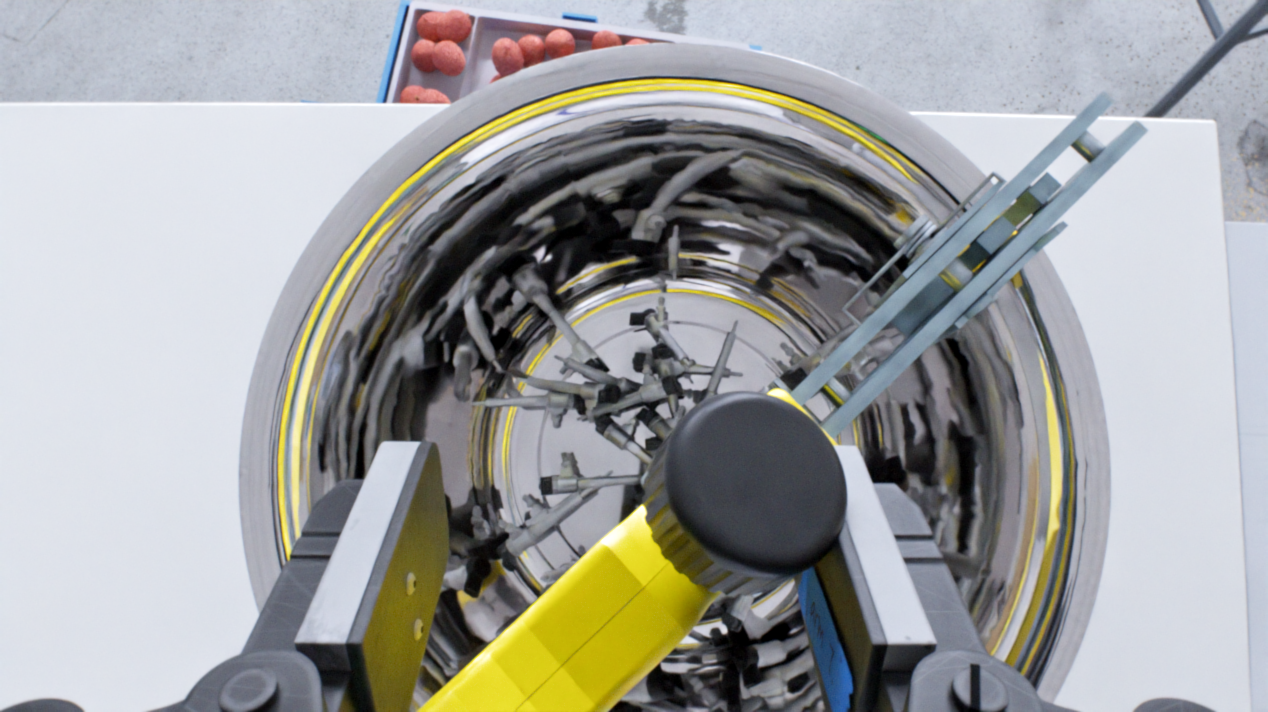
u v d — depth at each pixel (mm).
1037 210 169
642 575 104
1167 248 384
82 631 383
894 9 1267
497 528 372
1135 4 1249
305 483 281
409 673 100
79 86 1321
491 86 283
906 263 302
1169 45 1236
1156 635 358
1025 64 1243
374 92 1291
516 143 291
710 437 96
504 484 380
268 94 1301
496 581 355
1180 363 375
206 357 400
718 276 380
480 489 371
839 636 95
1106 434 257
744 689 331
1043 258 265
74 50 1332
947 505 310
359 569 90
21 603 386
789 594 366
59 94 1321
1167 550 363
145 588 384
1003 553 275
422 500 106
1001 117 397
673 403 370
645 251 369
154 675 378
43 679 380
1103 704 355
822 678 103
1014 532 273
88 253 411
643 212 344
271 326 277
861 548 95
